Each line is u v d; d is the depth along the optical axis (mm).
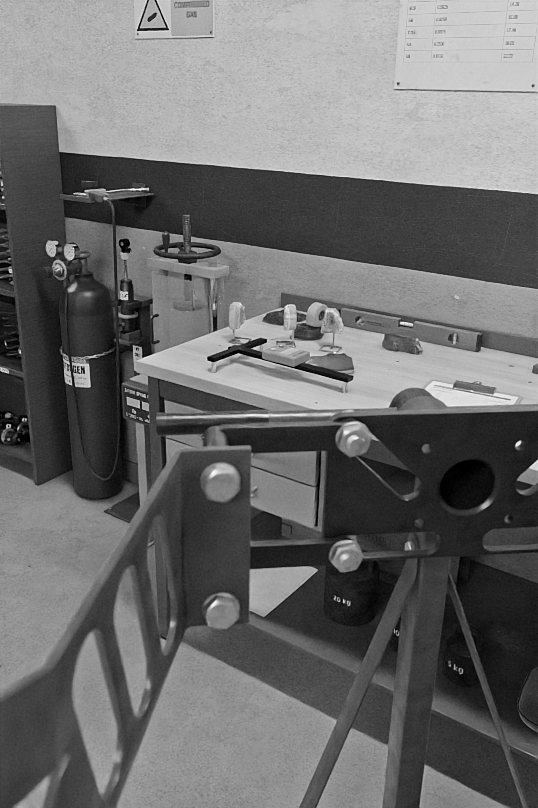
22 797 475
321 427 935
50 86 2875
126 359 3090
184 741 1997
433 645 1205
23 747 471
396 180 2215
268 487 1933
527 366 2058
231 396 1882
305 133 2335
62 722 532
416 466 986
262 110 2395
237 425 929
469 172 2090
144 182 2756
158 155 2682
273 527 2604
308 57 2255
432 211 2182
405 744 1278
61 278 2792
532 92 1940
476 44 1978
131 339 2777
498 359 2107
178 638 864
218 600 877
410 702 1245
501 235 2092
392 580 2330
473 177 2088
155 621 759
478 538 1039
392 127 2174
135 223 2840
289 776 1902
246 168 2493
